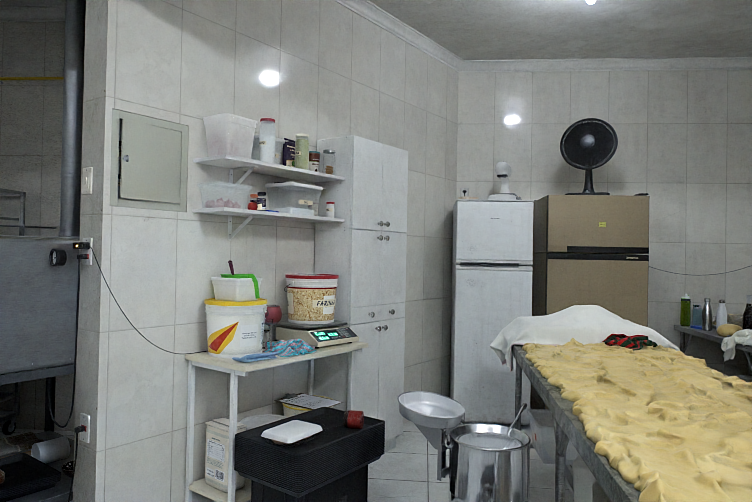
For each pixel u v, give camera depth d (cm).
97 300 243.2
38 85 405.9
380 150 353.5
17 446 303.6
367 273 343.7
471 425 225.5
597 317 302.6
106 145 243.3
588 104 489.9
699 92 481.5
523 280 425.3
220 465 268.0
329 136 361.0
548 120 492.9
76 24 298.0
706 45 448.5
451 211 492.3
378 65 403.3
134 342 254.5
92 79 250.1
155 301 262.8
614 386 197.4
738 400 182.7
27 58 407.0
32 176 405.4
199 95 281.3
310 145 346.8
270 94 319.8
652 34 428.8
